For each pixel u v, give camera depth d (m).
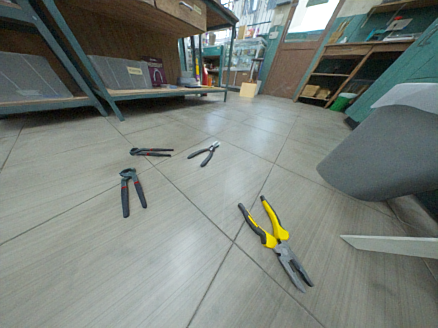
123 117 0.751
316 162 0.463
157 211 0.256
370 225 0.259
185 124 0.714
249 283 0.173
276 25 1.954
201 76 1.507
